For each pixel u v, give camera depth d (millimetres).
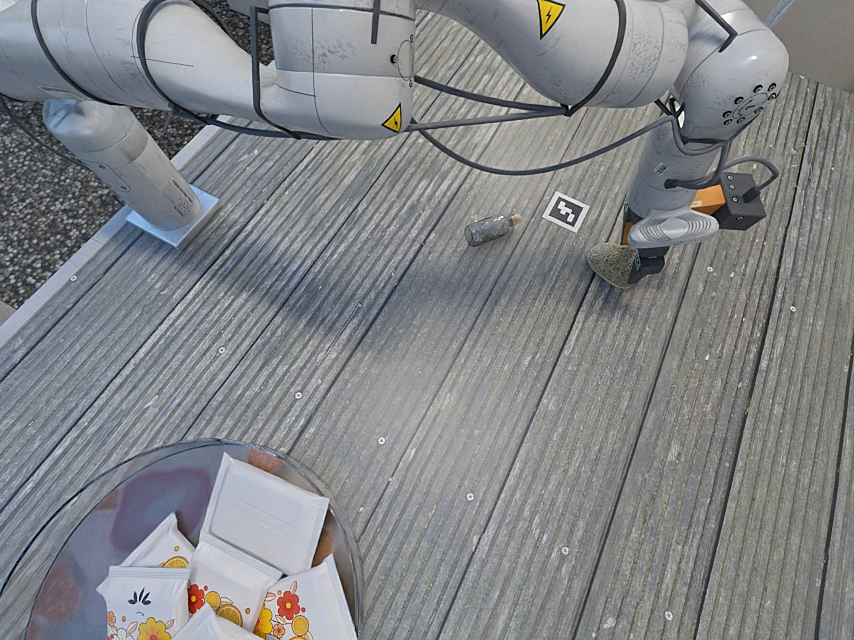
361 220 691
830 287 680
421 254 671
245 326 611
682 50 280
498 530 522
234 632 368
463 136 771
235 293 631
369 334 615
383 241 677
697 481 555
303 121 249
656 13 271
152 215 608
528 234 694
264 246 664
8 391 561
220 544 436
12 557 489
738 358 625
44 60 320
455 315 632
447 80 826
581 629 486
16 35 316
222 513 478
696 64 311
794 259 698
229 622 372
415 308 634
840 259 702
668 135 382
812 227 725
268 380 582
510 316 636
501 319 633
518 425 573
